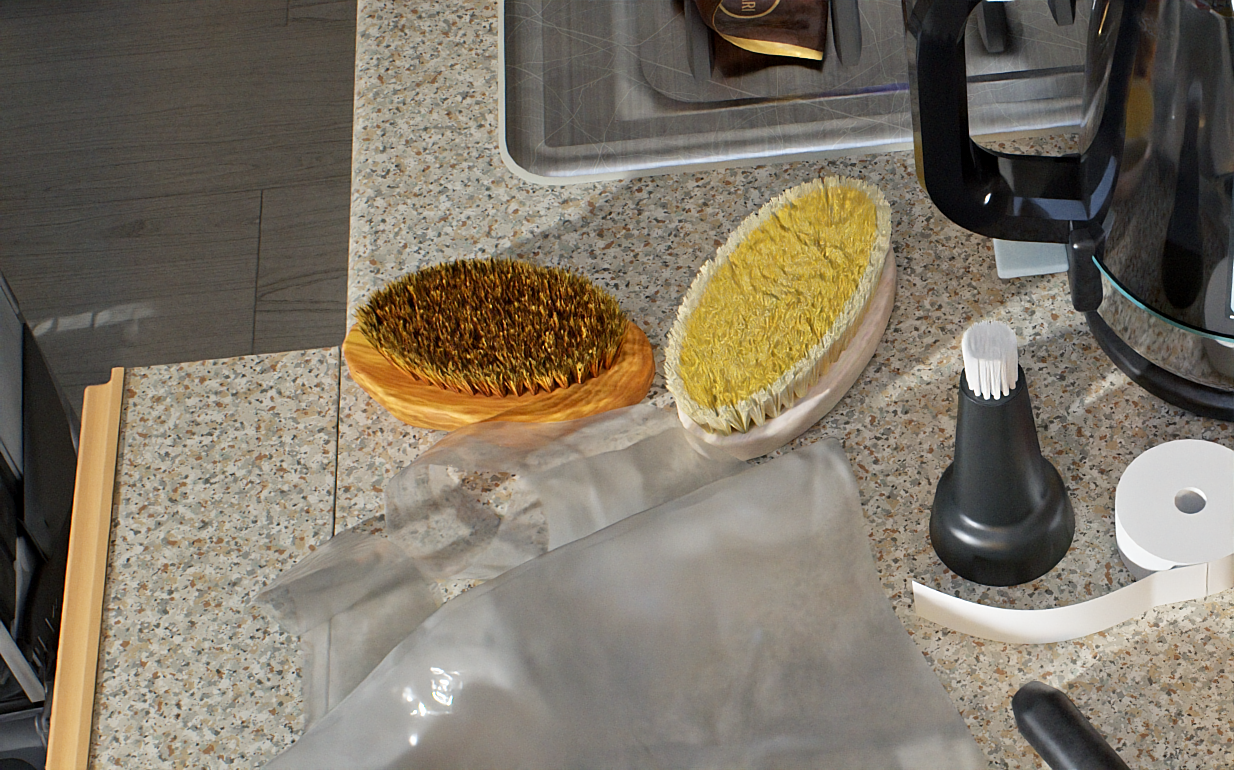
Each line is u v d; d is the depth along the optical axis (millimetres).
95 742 1063
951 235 1207
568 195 1220
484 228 1210
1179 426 1147
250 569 1108
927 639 1088
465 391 1125
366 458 1139
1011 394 1034
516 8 1280
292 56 2501
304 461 1138
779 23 1279
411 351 1119
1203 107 1007
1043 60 1272
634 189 1222
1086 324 1178
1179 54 996
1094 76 1055
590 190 1222
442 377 1116
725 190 1222
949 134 1061
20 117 2459
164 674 1080
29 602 1965
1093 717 1068
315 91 2477
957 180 1084
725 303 1132
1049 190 1114
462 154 1234
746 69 1269
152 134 2448
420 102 1252
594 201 1218
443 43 1273
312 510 1124
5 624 1915
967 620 1080
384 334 1123
